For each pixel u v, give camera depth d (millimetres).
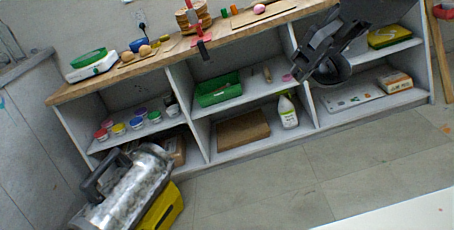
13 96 1609
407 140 1547
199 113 1714
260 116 2003
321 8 1458
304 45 342
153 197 1492
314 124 1755
